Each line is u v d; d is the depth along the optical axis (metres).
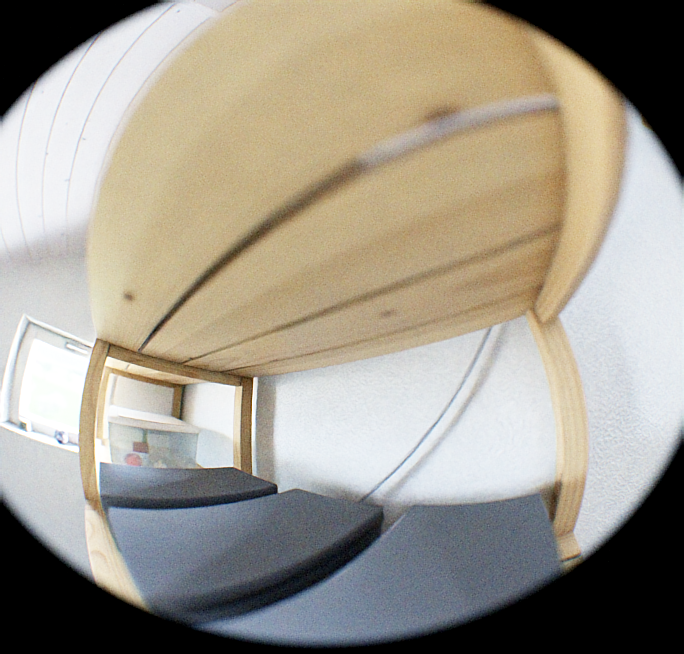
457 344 0.304
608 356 0.122
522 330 0.241
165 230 0.097
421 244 0.119
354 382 0.393
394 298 0.179
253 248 0.120
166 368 0.389
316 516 0.160
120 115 0.208
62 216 0.381
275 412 0.482
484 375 0.256
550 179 0.057
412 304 0.190
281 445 0.424
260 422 0.498
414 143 0.069
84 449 0.160
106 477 0.123
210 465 0.553
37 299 0.418
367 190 0.086
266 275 0.145
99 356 0.271
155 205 0.081
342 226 0.107
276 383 0.523
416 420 0.290
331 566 0.079
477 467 0.192
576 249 0.077
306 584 0.050
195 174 0.070
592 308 0.162
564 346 0.157
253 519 0.141
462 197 0.084
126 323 0.214
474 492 0.169
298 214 0.100
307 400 0.441
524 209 0.082
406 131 0.057
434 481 0.217
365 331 0.248
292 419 0.441
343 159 0.071
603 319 0.143
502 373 0.239
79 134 0.161
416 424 0.287
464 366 0.282
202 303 0.176
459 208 0.091
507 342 0.251
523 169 0.059
